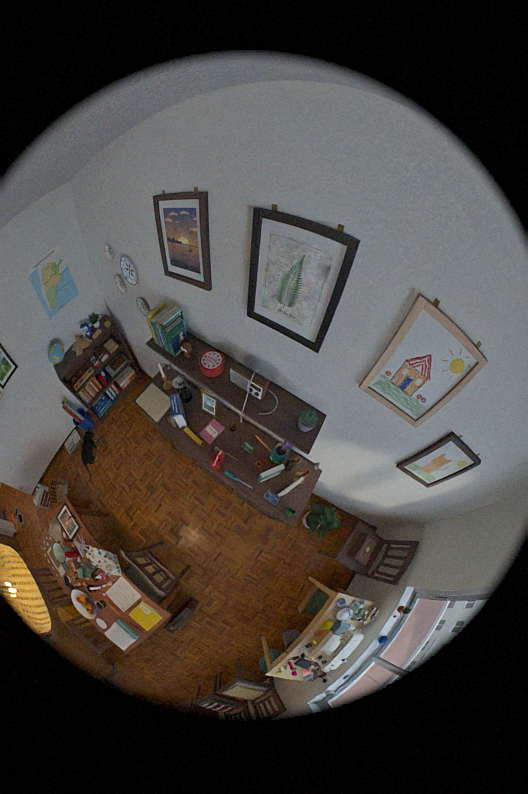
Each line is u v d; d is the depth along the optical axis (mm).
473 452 447
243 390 1021
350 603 835
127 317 1714
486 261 152
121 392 2457
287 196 406
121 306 1630
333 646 547
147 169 479
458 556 429
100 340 2040
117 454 2104
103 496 1802
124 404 2464
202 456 1411
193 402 1633
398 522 1314
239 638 1050
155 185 541
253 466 1395
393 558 1029
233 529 1803
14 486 1127
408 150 118
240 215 524
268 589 1439
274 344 868
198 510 1885
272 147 298
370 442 895
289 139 260
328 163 274
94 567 844
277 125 232
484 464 409
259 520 1866
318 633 700
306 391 951
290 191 390
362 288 482
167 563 1523
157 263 918
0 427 934
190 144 352
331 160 263
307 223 424
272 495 1270
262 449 1463
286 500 1272
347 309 560
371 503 1357
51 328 1364
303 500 1272
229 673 658
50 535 856
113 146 368
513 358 183
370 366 638
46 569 654
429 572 589
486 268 163
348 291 517
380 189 254
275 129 245
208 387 1020
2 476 925
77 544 901
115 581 838
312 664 454
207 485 2038
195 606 1174
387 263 384
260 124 242
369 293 478
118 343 2109
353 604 817
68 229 986
